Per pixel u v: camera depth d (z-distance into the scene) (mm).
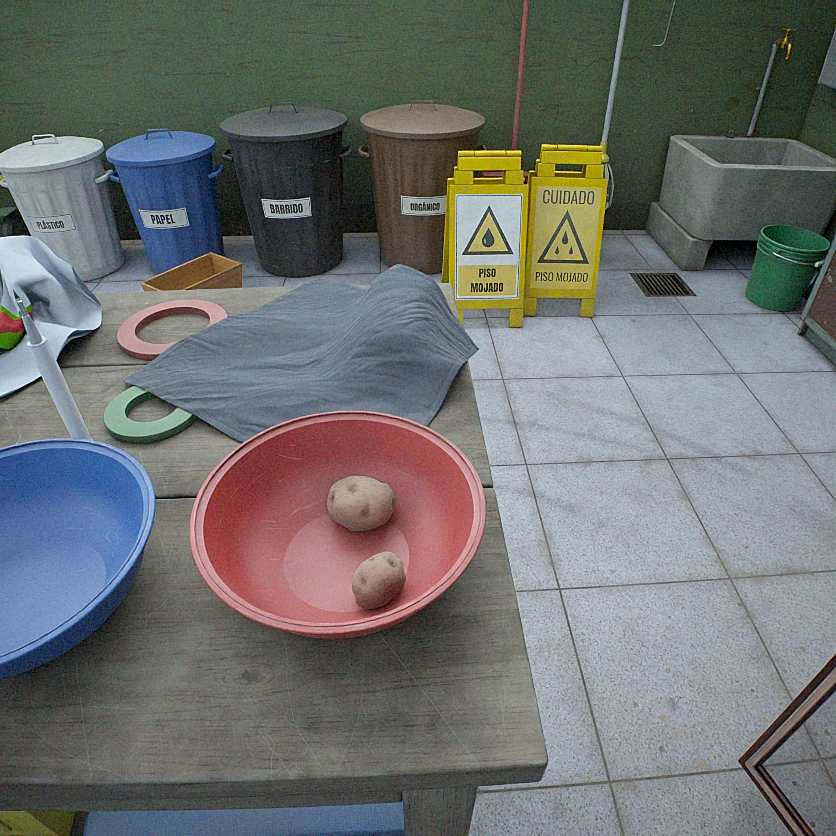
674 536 1409
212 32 2278
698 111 2570
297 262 2420
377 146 2201
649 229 2865
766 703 1089
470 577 367
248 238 2802
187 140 2237
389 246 2473
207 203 2355
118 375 534
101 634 333
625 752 1025
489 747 288
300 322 589
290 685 312
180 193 2238
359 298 635
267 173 2164
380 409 492
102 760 279
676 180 2573
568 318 2220
